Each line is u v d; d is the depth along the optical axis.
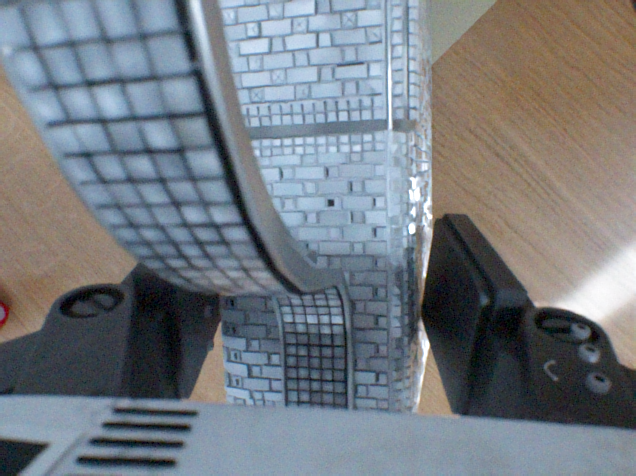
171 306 0.080
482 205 0.188
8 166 0.233
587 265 0.183
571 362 0.062
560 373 0.060
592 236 0.181
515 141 0.181
